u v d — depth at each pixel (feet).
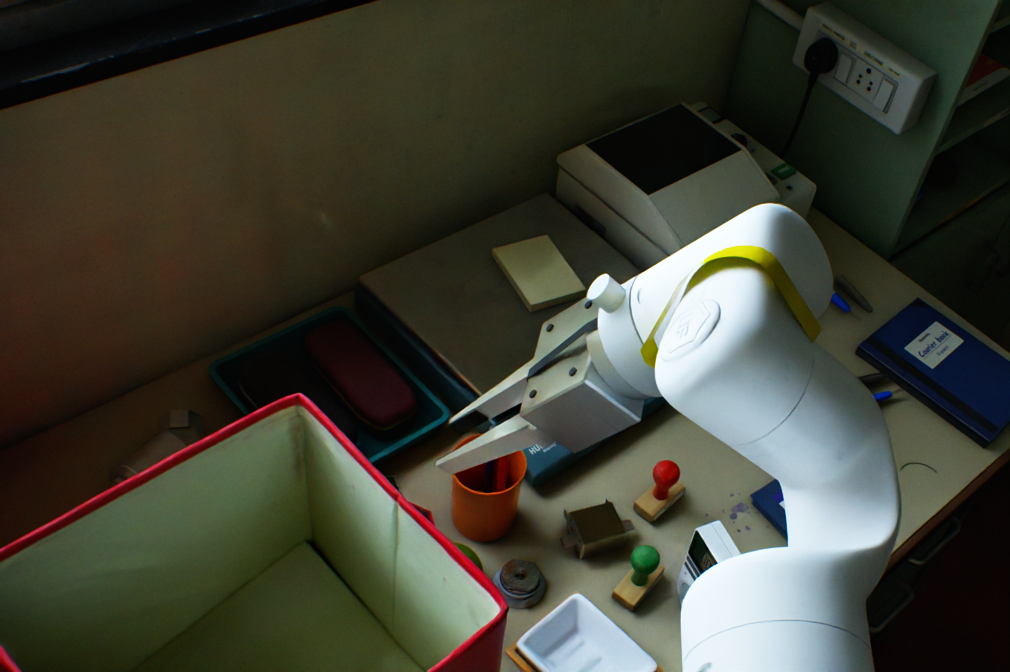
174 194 3.640
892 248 5.393
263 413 2.892
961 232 5.850
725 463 4.258
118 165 3.418
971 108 5.218
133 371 4.013
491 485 3.842
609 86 4.972
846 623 1.529
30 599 2.670
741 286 1.891
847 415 1.950
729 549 3.491
